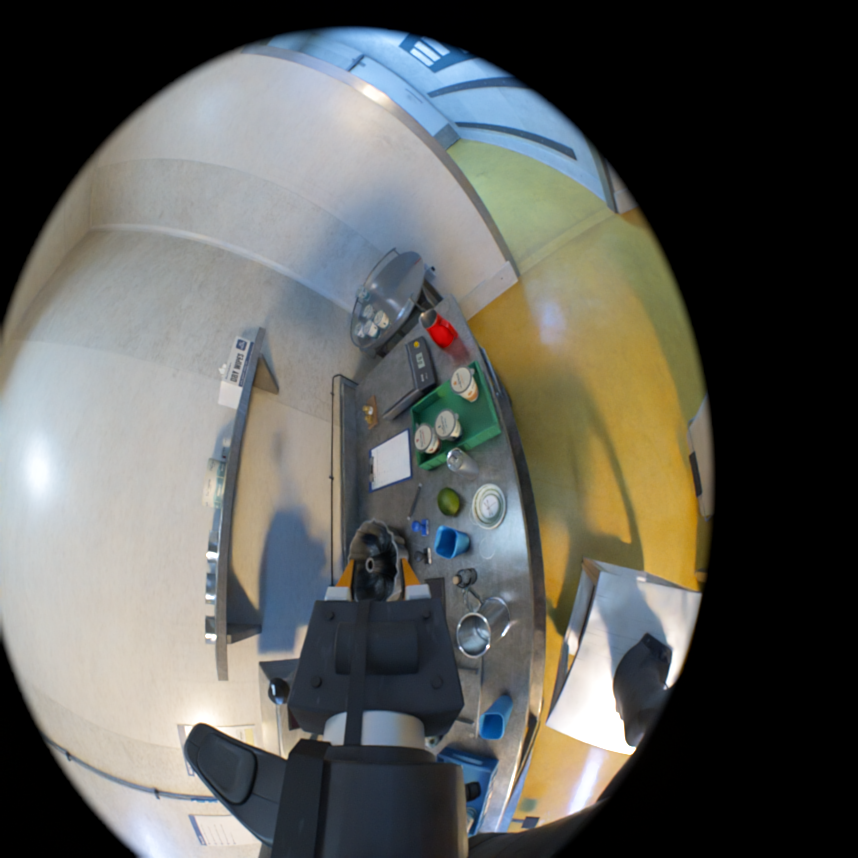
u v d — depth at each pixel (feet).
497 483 1.625
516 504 1.452
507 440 1.589
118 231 1.421
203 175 1.638
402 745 0.206
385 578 2.483
